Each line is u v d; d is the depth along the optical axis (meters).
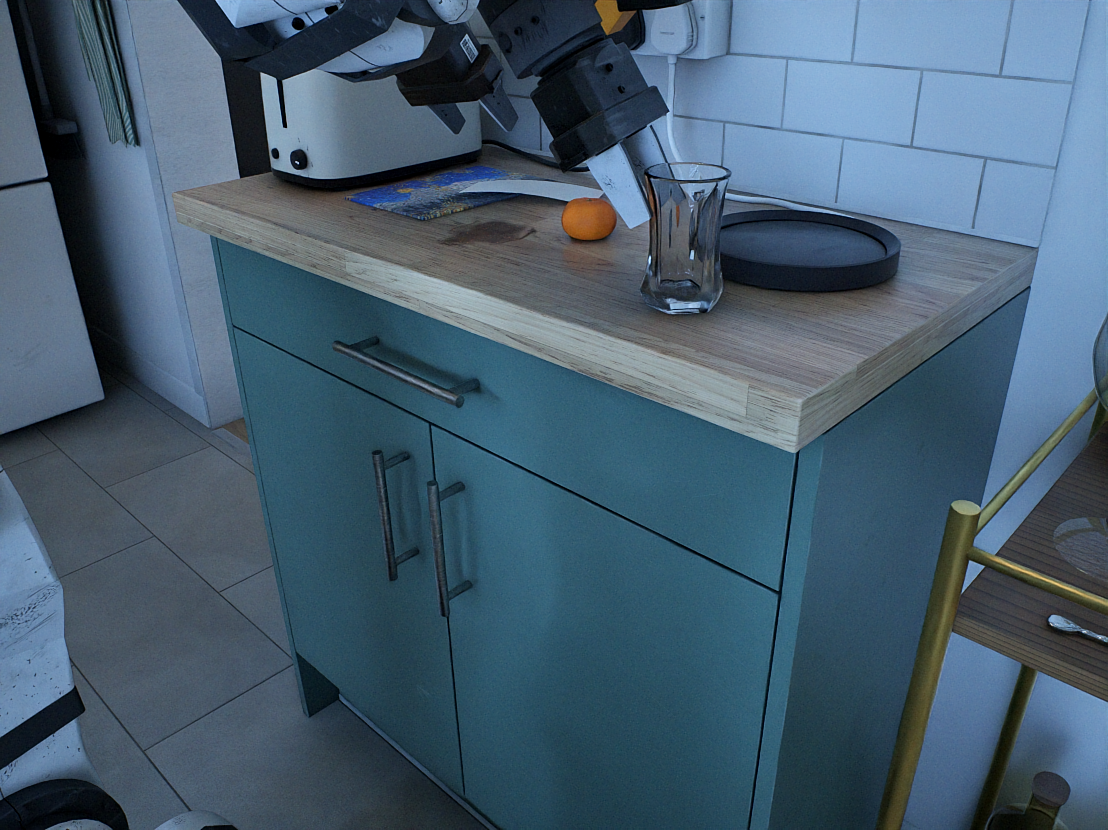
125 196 2.399
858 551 0.735
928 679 0.600
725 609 0.737
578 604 0.877
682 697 0.815
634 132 0.711
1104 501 0.692
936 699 1.119
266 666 1.664
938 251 0.838
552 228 0.926
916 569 0.876
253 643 1.721
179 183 2.225
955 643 1.072
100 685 1.622
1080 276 0.838
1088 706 0.977
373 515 1.114
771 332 0.668
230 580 1.897
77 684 1.624
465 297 0.771
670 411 0.705
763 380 0.595
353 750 1.483
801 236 0.831
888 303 0.718
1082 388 0.871
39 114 2.571
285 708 1.569
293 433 1.195
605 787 0.958
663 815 0.900
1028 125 0.815
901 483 0.761
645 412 0.724
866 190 0.949
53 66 2.461
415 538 1.060
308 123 1.056
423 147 1.143
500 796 1.139
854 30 0.898
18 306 2.345
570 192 1.029
